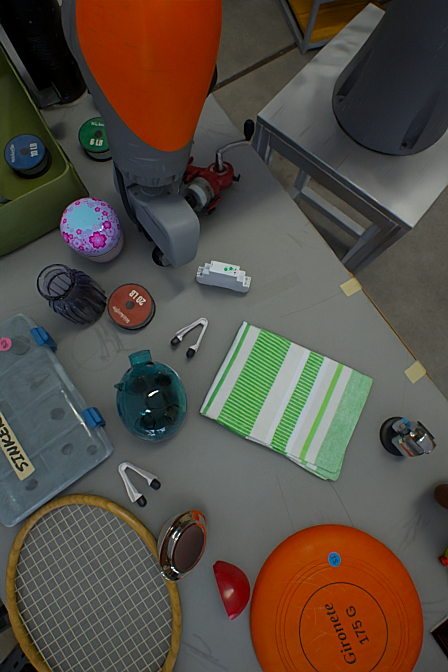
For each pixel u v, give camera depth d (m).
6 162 0.550
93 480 0.483
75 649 0.442
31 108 0.600
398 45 0.478
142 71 0.264
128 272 0.544
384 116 0.555
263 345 0.508
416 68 0.483
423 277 1.332
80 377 0.511
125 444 0.493
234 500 0.480
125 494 0.480
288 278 0.545
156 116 0.303
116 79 0.276
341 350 0.523
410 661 0.422
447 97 0.519
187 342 0.523
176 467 0.488
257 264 0.549
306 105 0.624
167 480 0.484
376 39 0.512
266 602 0.436
